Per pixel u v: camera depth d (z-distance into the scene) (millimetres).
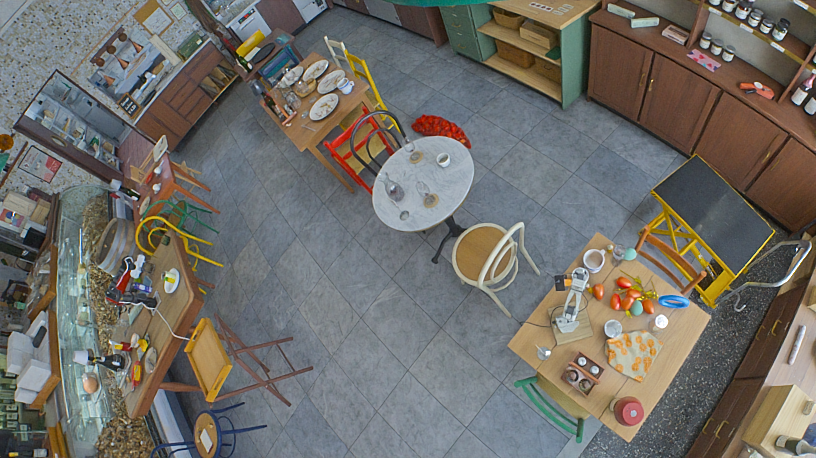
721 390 2181
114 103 1849
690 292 2390
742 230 1844
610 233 2519
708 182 1936
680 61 1934
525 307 2347
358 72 2250
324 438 2022
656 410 2147
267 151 2836
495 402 2153
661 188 1914
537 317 1557
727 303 2368
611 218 2557
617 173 2682
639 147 2768
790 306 1943
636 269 1631
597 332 1539
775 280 2425
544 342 1523
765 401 1612
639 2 2090
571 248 2481
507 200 2597
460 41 2851
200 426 1551
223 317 2266
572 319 1296
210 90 2952
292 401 2088
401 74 3095
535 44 2504
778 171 2109
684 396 2173
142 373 1353
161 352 1417
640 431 2105
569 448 2071
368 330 2277
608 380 1475
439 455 2034
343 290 2366
